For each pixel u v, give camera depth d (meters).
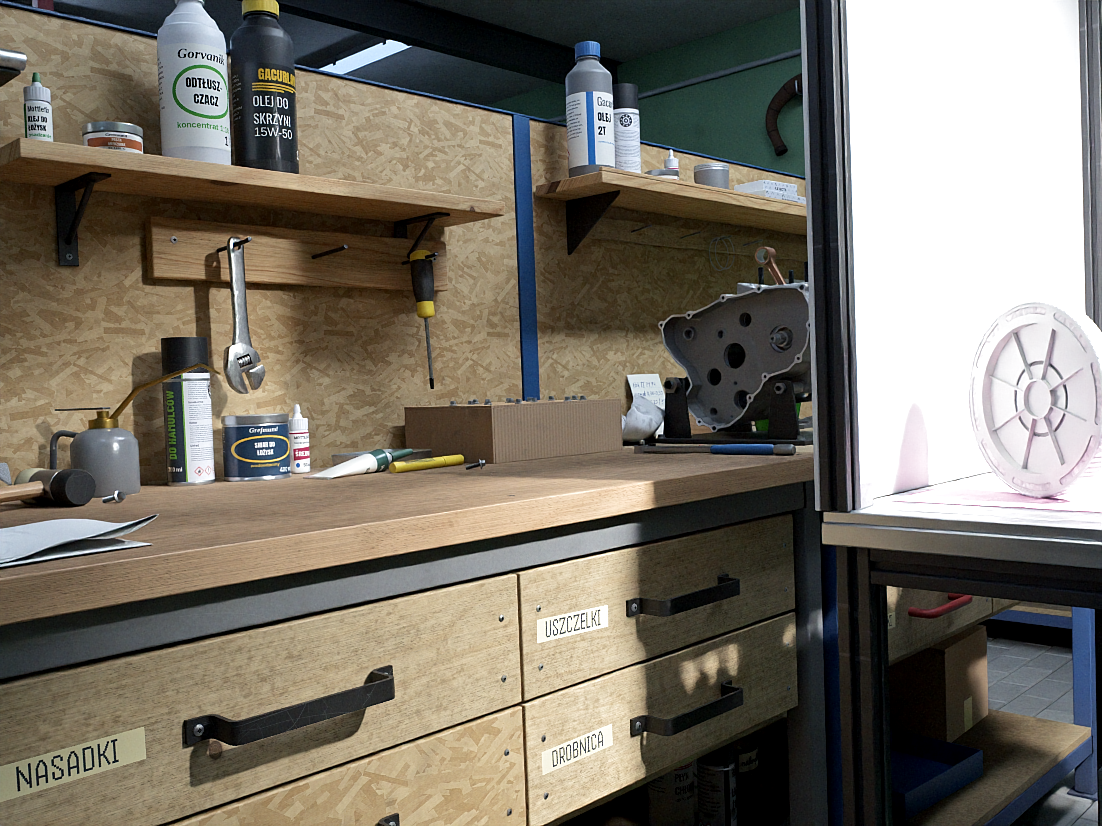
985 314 1.367
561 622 1.091
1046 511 0.988
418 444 1.633
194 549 0.779
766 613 1.371
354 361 1.608
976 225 1.347
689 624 1.251
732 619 1.315
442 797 0.975
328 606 0.886
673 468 1.318
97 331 1.326
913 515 0.996
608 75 1.853
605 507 1.112
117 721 0.756
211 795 0.809
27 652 0.712
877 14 1.150
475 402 1.709
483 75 5.491
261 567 0.818
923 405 1.230
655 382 2.127
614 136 1.933
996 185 1.396
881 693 1.054
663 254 2.160
